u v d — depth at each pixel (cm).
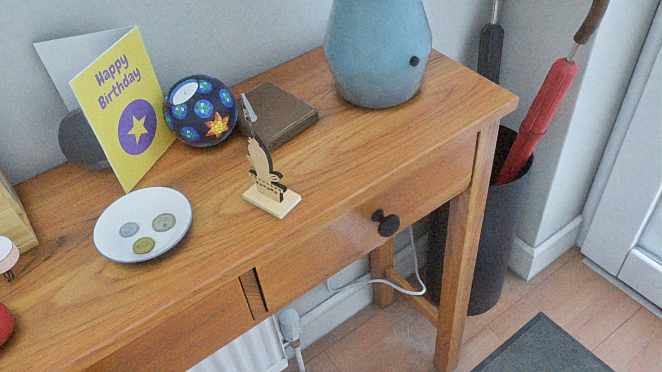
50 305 56.9
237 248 60.0
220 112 67.1
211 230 62.2
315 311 132.7
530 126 104.4
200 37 74.7
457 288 103.8
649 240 133.1
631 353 130.9
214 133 67.9
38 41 63.0
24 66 63.6
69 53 63.4
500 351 133.6
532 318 139.0
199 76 68.0
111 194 67.7
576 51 92.1
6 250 55.9
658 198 123.9
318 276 72.4
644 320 136.4
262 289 66.6
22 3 59.9
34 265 60.8
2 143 67.0
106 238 60.4
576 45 91.3
